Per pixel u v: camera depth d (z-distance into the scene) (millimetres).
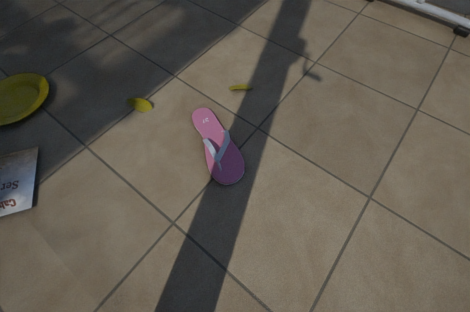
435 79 732
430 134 636
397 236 512
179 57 790
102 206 548
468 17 885
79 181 578
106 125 658
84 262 492
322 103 691
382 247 502
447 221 527
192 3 937
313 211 538
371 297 459
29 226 527
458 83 724
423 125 650
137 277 477
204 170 590
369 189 563
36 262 492
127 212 540
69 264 490
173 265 487
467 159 600
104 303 457
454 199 551
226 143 576
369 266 485
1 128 655
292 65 769
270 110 681
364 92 710
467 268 481
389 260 490
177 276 477
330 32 846
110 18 892
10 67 771
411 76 739
